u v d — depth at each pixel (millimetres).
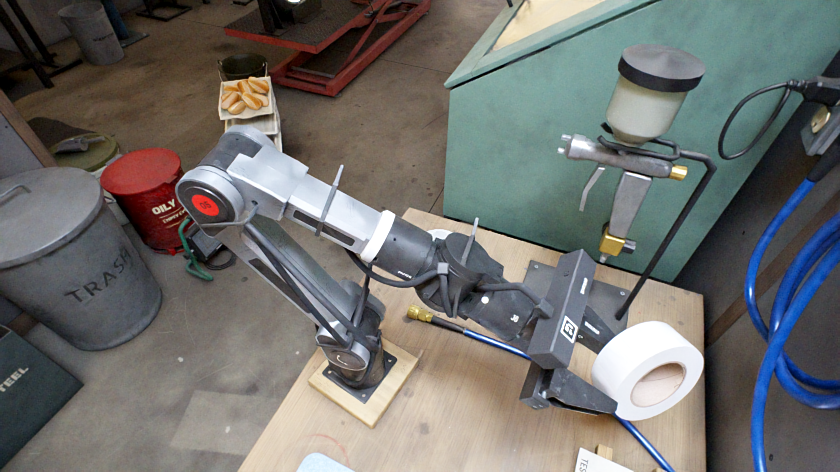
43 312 1500
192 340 1772
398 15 3739
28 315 1782
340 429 664
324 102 3024
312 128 2807
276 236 513
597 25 1231
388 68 3362
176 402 1599
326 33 2655
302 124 2839
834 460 423
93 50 3317
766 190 738
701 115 659
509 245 918
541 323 412
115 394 1620
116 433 1525
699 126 671
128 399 1607
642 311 806
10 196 1418
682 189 752
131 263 1666
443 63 3417
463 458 636
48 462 1462
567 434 658
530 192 888
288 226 2210
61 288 1447
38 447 1494
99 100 3049
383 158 2591
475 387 708
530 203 908
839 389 405
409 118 2884
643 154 539
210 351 1738
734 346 680
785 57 570
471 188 946
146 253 2089
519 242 924
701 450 642
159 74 3304
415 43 3664
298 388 708
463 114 826
